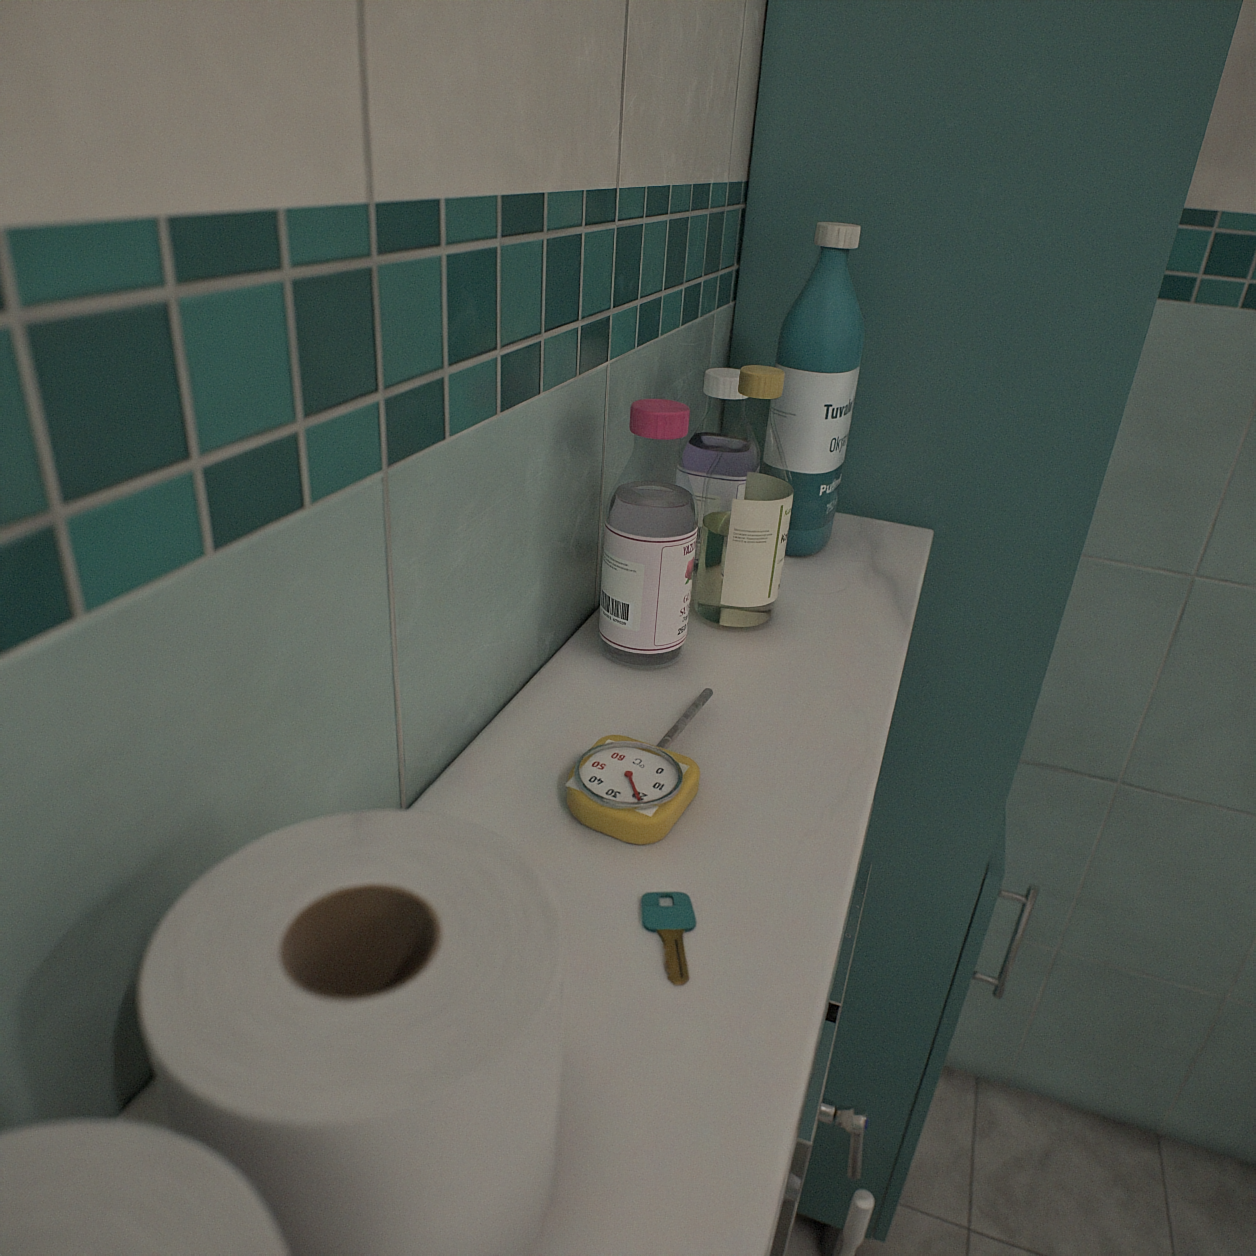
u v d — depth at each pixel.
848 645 0.643
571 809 0.461
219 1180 0.197
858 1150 1.031
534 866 0.288
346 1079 0.220
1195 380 1.131
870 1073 1.188
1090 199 0.733
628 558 0.562
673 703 0.563
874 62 0.746
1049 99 0.716
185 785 0.314
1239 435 1.138
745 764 0.512
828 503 0.764
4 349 0.223
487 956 0.256
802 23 0.752
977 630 0.906
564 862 0.434
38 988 0.273
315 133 0.306
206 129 0.265
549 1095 0.267
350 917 0.280
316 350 0.331
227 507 0.306
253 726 0.342
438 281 0.394
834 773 0.510
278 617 0.342
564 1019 0.357
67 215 0.231
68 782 0.268
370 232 0.345
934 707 0.954
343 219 0.329
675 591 0.574
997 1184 1.506
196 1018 0.232
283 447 0.325
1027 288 0.773
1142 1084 1.571
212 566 0.305
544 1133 0.270
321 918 0.273
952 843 1.011
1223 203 1.051
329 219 0.322
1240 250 1.063
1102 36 0.689
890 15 0.729
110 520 0.263
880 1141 1.231
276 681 0.349
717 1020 0.361
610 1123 0.320
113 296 0.248
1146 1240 1.437
